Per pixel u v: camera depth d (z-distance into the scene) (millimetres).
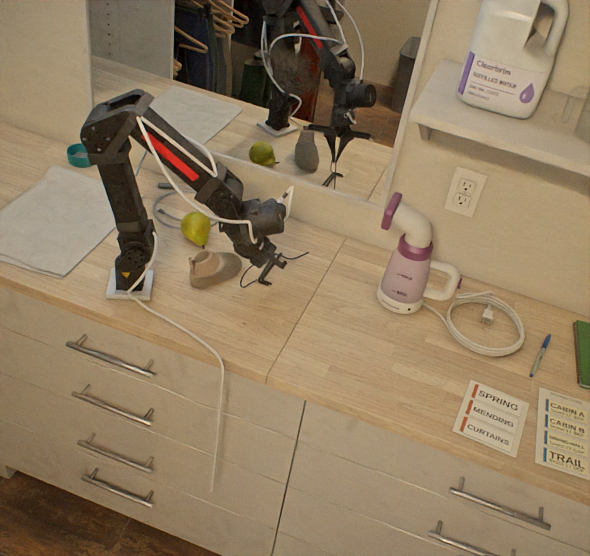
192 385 1491
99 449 1693
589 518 1335
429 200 1615
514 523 1419
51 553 1924
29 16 1673
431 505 1467
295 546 1736
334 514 1601
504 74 1198
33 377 1671
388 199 1649
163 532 2022
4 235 1532
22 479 2077
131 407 1612
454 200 1586
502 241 1617
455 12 1355
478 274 1691
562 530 1381
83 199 1678
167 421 1599
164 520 1873
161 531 2024
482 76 1212
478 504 1417
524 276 1652
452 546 1528
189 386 1496
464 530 1481
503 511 1338
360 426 1393
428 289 1546
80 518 2014
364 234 1730
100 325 1472
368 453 1434
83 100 1767
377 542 1611
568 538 1389
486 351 1486
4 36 1731
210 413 1528
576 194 1492
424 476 1420
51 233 1563
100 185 1711
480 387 1419
